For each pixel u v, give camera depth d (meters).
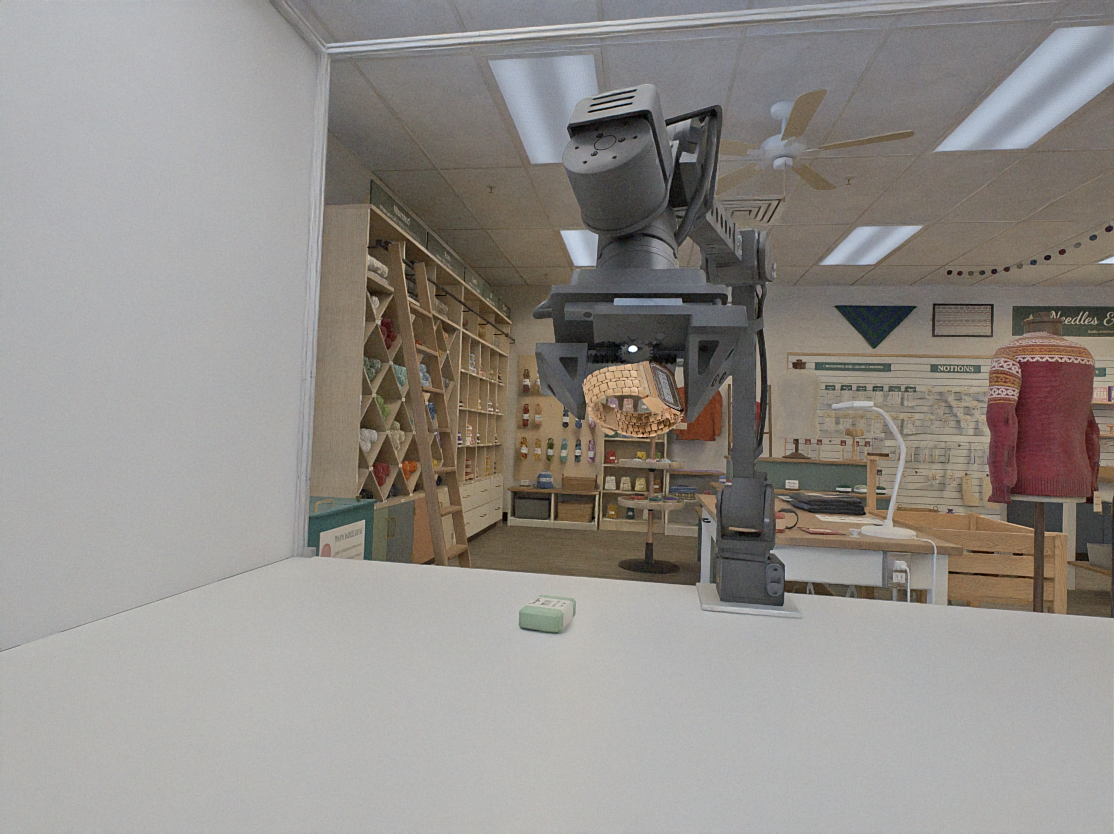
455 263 4.983
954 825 0.433
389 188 4.532
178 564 0.934
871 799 0.461
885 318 6.750
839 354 6.815
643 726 0.563
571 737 0.538
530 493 7.314
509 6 2.549
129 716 0.546
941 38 2.650
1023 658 0.785
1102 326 6.449
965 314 6.655
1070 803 0.465
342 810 0.424
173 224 0.904
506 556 5.254
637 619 0.891
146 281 0.860
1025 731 0.581
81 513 0.774
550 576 1.137
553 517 6.956
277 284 1.149
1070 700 0.658
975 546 2.543
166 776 0.457
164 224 0.888
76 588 0.771
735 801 0.452
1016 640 0.858
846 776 0.491
